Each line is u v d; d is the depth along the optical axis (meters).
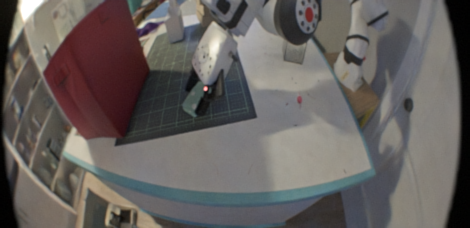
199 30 0.655
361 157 0.259
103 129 0.297
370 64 0.581
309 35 0.221
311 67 0.457
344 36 0.822
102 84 0.244
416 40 0.173
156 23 0.771
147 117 0.367
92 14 0.179
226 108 0.367
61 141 0.805
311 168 0.268
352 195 0.796
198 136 0.330
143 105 0.395
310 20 0.203
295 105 0.364
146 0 2.211
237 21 0.259
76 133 0.351
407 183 0.276
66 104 0.210
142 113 0.377
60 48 0.116
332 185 0.240
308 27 0.209
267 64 0.468
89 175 1.119
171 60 0.520
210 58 0.289
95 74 0.218
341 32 0.852
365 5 0.300
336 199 0.949
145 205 0.668
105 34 0.239
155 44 0.632
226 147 0.311
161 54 0.561
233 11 0.249
